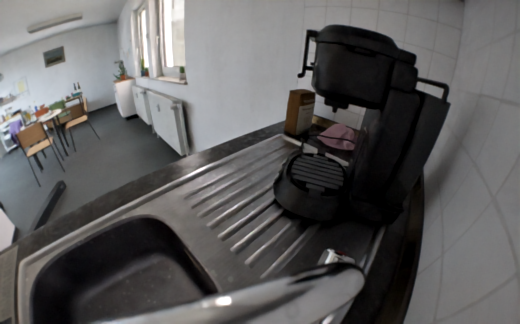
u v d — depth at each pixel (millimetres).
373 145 257
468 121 193
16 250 151
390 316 153
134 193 365
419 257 204
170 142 1973
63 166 1760
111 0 1848
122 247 316
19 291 95
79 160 1911
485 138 128
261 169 475
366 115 316
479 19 119
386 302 182
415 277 177
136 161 1960
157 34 1798
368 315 177
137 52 2551
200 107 1451
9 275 103
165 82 1829
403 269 213
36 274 144
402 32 376
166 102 1618
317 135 636
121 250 316
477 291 57
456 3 194
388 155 249
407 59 185
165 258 375
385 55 183
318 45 228
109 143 2349
